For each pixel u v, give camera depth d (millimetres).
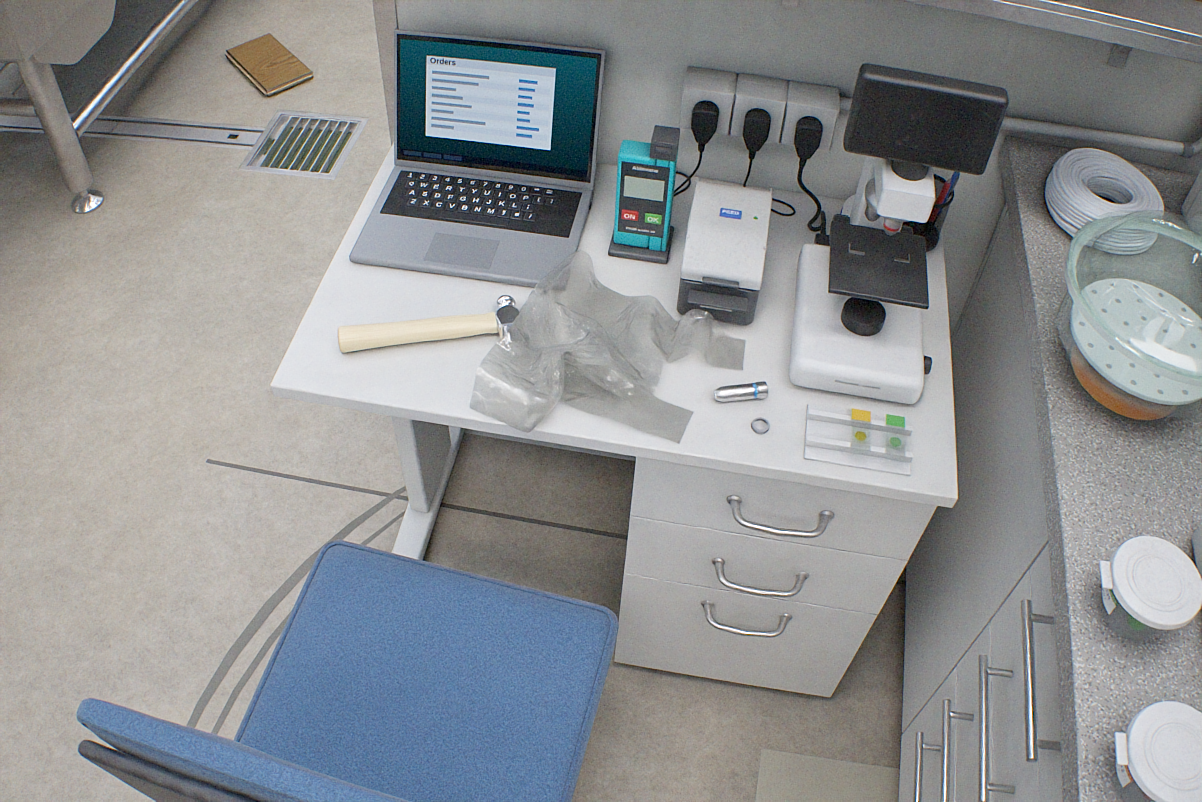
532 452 2185
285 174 2761
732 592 1574
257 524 2059
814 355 1316
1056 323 1190
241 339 2375
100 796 1689
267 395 2271
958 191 1540
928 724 1498
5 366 2317
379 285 1460
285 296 2465
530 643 1412
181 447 2176
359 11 3320
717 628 1589
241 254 2558
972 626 1377
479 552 2031
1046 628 1096
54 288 2483
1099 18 990
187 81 3066
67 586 1953
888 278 1261
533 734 1328
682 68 1473
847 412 1324
